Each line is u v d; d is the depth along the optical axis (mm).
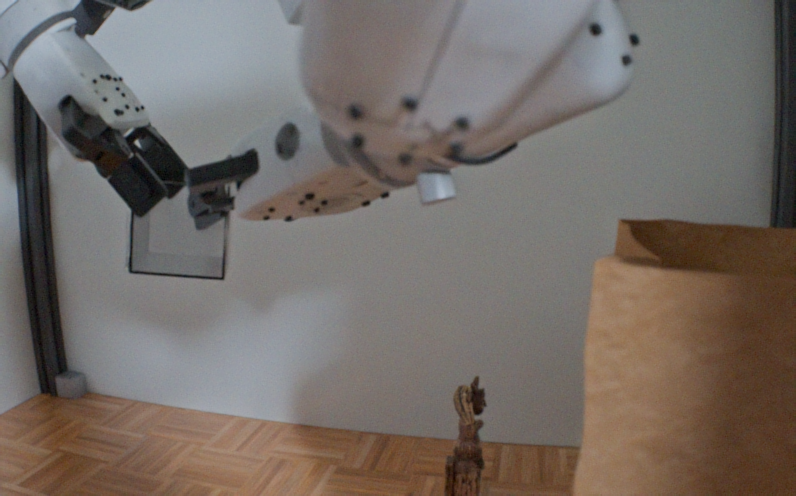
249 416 893
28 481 666
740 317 208
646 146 705
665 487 230
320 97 185
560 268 755
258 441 820
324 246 819
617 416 233
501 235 765
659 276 219
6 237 862
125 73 842
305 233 822
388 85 168
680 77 680
